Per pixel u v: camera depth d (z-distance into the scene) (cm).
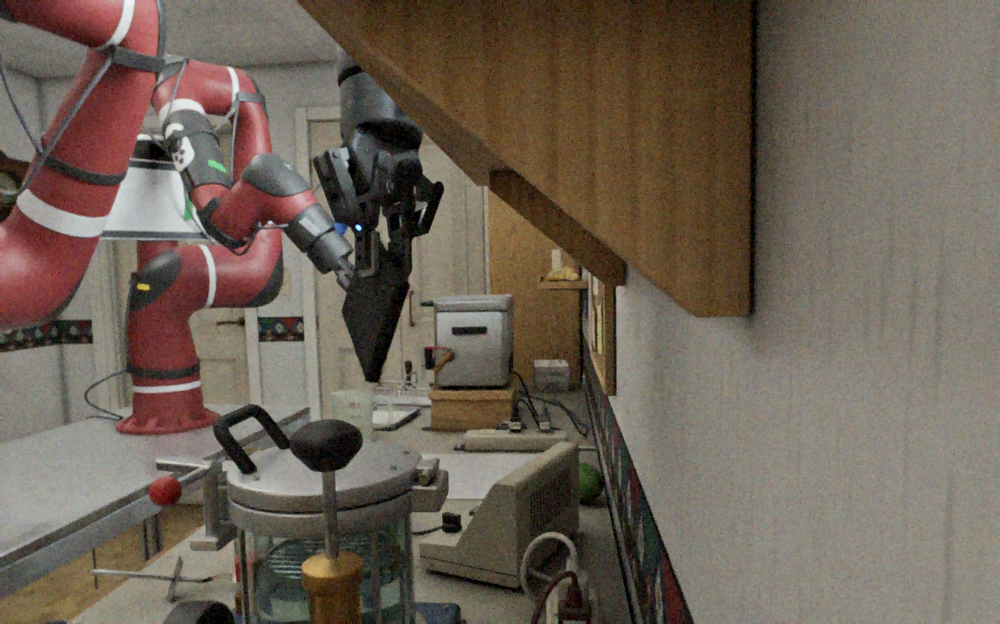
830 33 18.0
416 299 333.2
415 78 25.8
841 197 17.5
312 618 42.7
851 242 16.9
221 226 119.3
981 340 11.7
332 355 340.6
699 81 24.7
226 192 126.0
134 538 321.5
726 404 30.0
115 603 72.9
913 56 13.8
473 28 25.4
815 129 19.2
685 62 24.7
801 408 20.6
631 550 72.2
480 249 328.0
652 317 54.0
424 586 75.6
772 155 23.1
